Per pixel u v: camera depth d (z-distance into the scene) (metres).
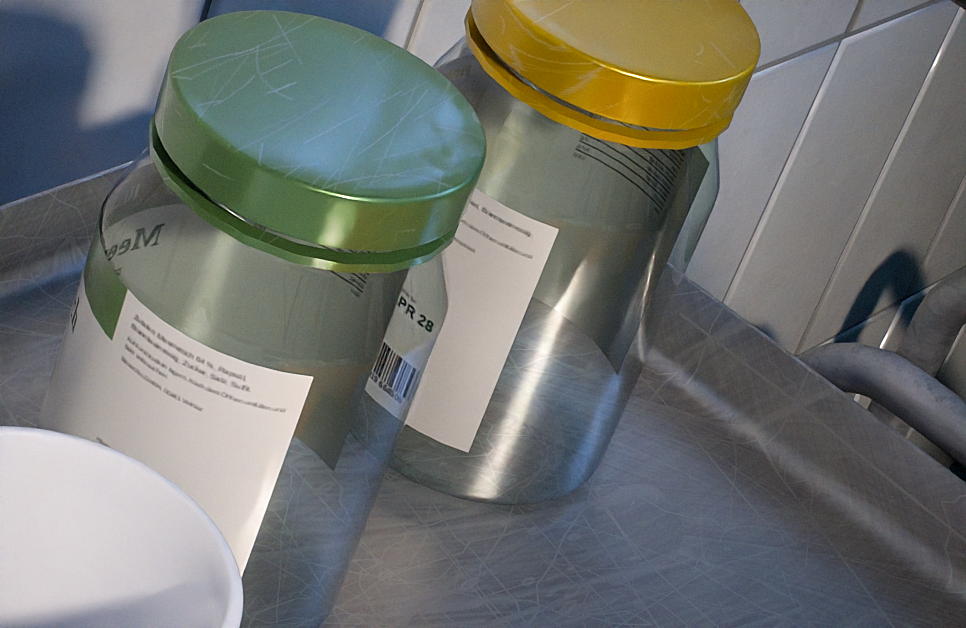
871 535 0.701
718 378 0.722
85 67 0.749
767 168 1.165
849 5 1.128
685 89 0.601
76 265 0.682
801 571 0.681
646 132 0.608
